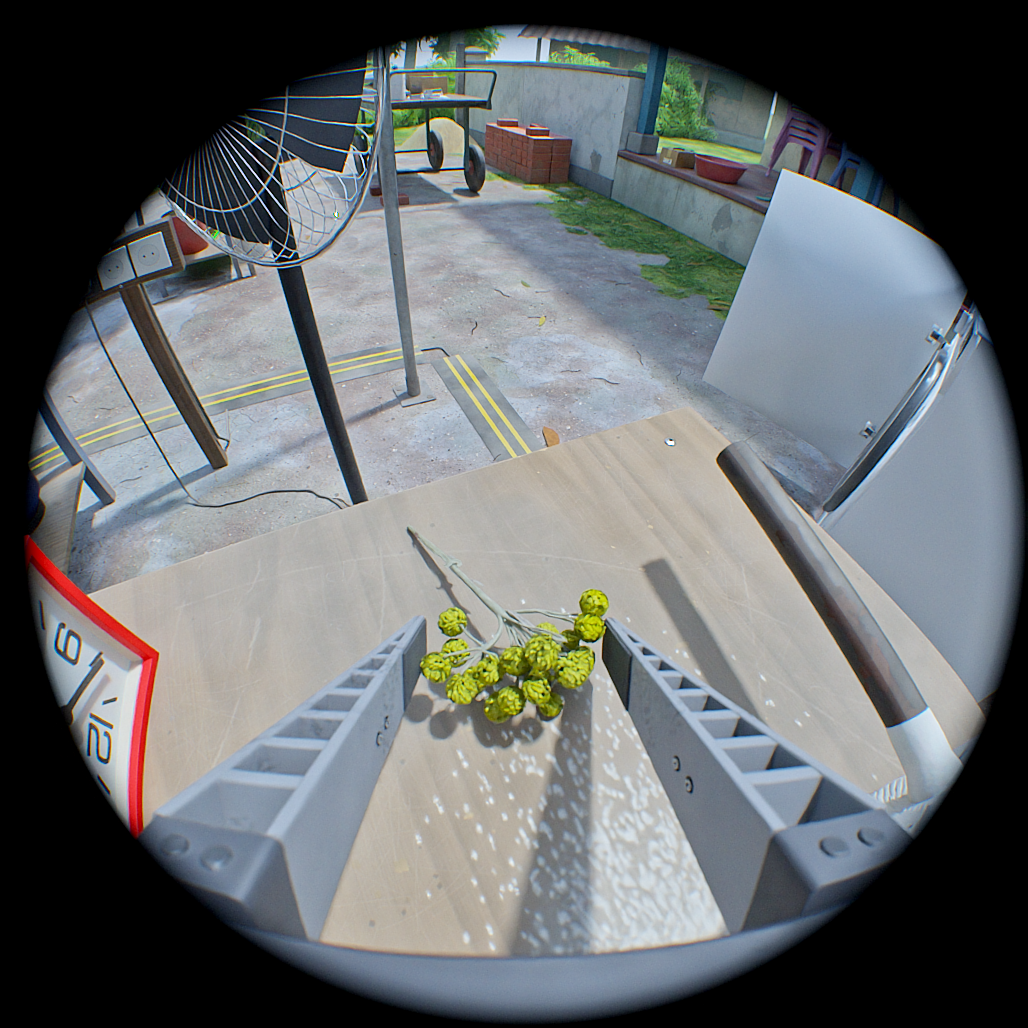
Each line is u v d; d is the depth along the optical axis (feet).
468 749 0.550
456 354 5.956
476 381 5.535
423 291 7.171
